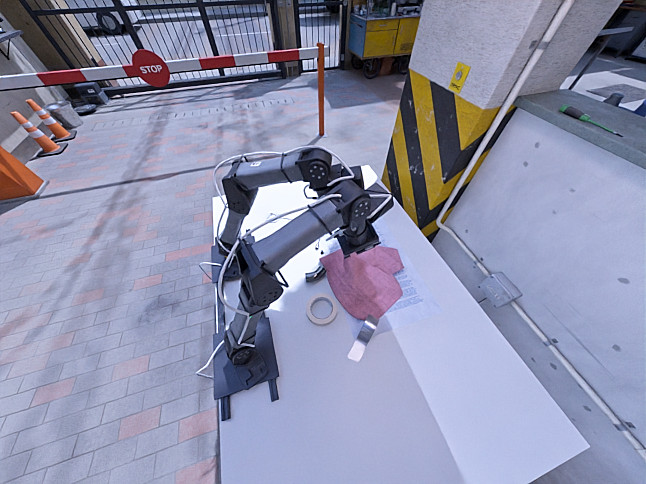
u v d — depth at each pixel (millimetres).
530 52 583
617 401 649
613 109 612
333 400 636
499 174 817
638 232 533
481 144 773
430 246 967
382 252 913
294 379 669
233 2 3433
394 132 1143
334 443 580
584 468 783
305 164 491
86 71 1898
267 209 1120
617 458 683
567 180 635
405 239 992
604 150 553
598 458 733
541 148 676
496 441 579
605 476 726
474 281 1053
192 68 2086
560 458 558
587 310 664
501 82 626
